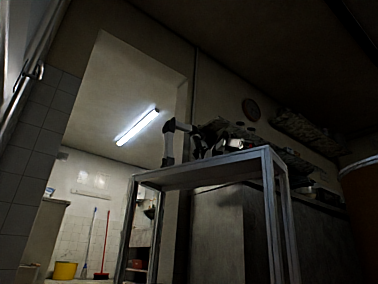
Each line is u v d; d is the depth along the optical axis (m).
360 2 2.125
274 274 0.884
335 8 2.116
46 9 1.038
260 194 1.596
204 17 2.326
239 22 2.355
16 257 1.169
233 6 2.211
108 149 4.942
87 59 1.763
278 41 2.529
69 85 1.608
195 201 1.837
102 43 2.063
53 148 1.423
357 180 1.254
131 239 4.471
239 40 2.545
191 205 1.858
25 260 2.247
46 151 1.395
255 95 3.127
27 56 0.939
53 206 2.519
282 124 3.133
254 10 2.235
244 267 1.300
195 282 1.567
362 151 3.884
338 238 2.120
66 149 4.877
